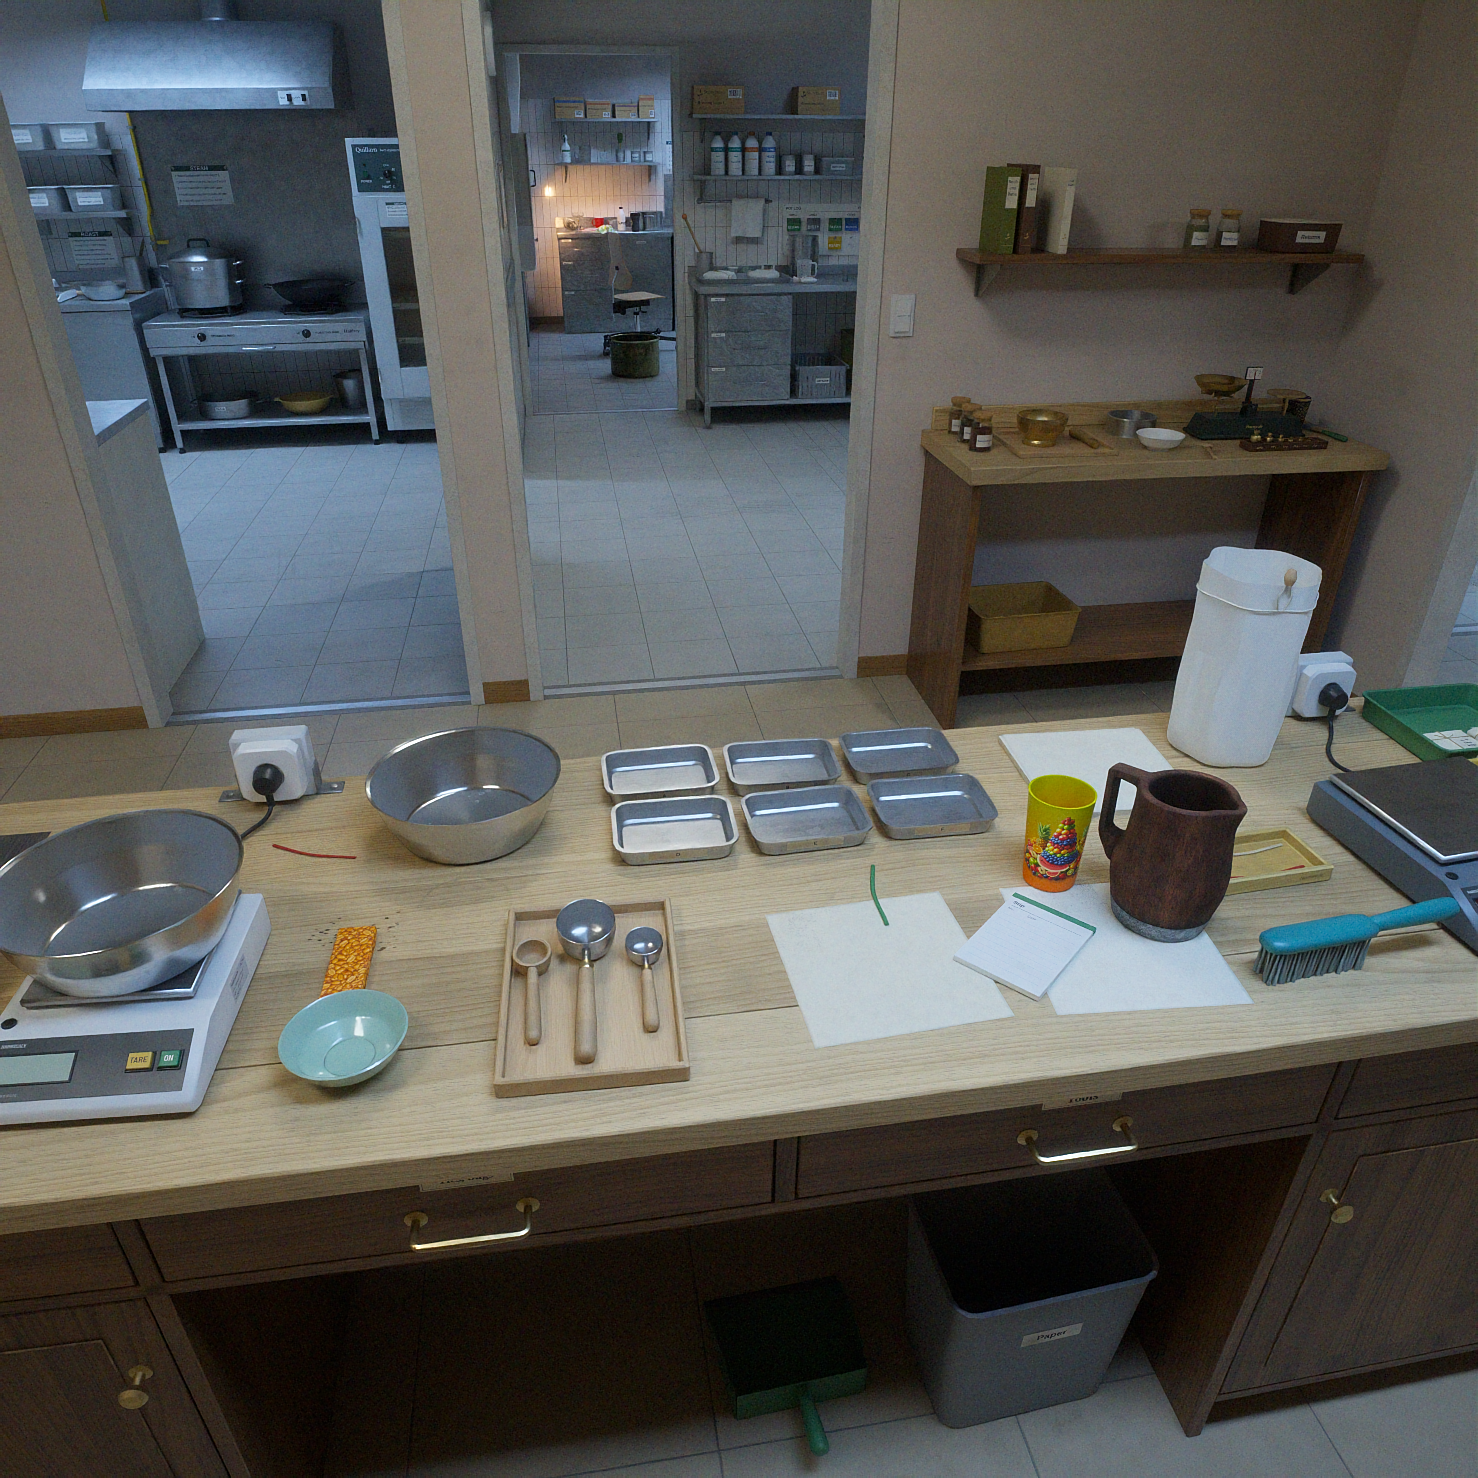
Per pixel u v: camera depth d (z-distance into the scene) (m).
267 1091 1.038
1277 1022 1.124
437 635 4.069
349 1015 1.102
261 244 6.441
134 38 5.500
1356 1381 1.636
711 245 6.862
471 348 3.037
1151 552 3.717
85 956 0.977
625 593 4.443
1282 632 1.460
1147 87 2.981
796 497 5.612
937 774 1.537
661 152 10.061
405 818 1.442
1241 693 1.506
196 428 6.310
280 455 6.324
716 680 3.739
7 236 2.709
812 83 6.499
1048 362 3.327
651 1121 1.011
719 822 1.447
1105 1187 1.589
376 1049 1.077
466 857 1.343
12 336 2.830
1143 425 3.263
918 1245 1.552
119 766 3.225
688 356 7.180
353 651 3.943
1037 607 3.649
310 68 5.550
